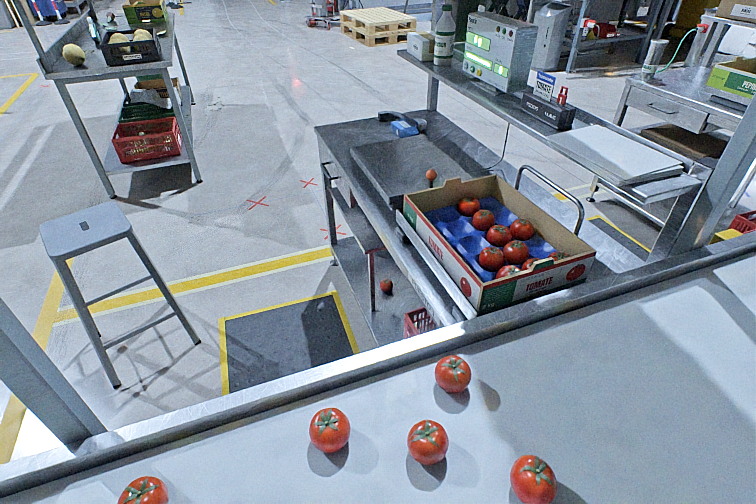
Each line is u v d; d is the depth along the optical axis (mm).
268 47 6450
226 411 660
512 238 1108
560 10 4793
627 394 700
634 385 713
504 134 3724
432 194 1191
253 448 641
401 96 4567
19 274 2357
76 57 2510
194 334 1912
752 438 638
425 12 8896
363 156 1490
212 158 3464
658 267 902
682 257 927
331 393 712
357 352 1882
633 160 929
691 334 796
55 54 2656
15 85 5166
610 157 942
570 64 5041
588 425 659
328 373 709
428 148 1530
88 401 1720
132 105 3451
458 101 4409
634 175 876
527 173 3157
